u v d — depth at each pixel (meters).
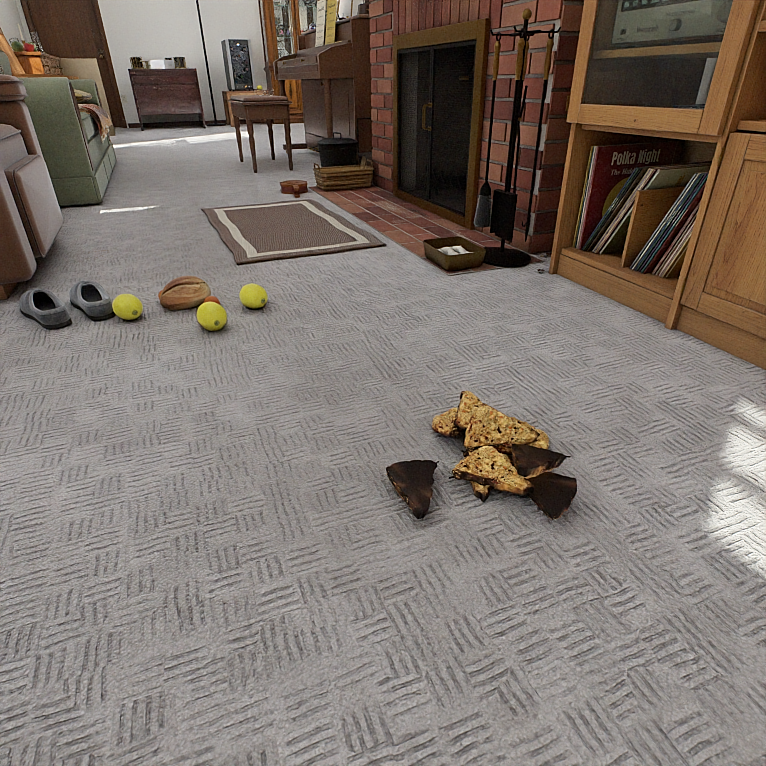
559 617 0.654
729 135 1.150
